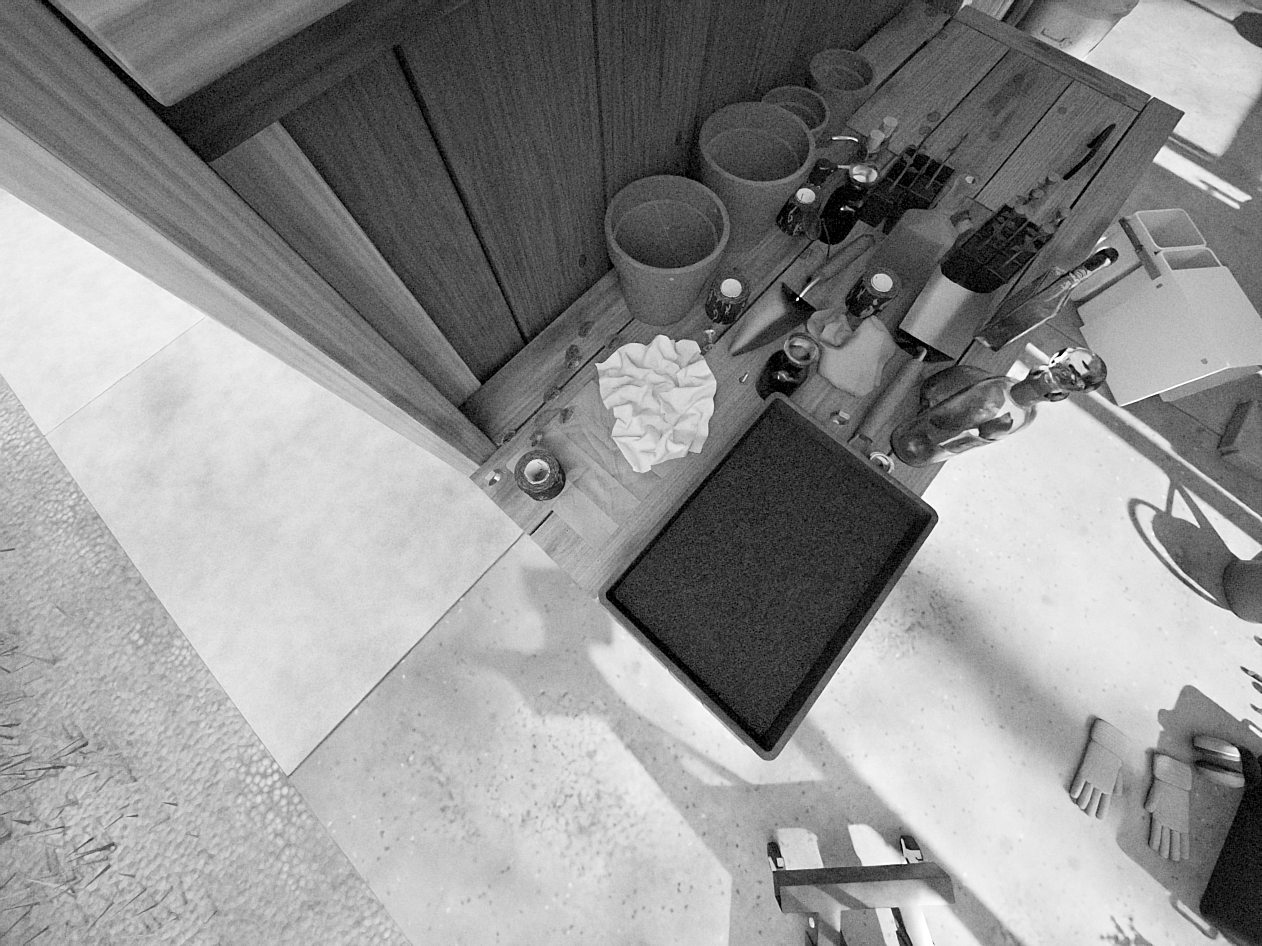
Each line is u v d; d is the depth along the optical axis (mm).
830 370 575
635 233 572
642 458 553
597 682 1268
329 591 1344
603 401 565
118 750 1198
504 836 1154
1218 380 1402
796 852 1144
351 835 1153
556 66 381
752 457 515
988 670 1278
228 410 1529
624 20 402
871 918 1101
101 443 1491
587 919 1100
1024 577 1358
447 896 1114
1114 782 1176
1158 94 2037
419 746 1217
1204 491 1443
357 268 345
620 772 1199
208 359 1591
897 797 1181
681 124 580
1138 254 1428
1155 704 1249
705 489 503
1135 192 1846
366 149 309
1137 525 1408
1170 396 1533
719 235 520
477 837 1153
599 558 521
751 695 439
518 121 389
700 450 546
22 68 127
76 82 136
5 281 1699
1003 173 710
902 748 1217
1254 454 1452
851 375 566
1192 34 2179
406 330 428
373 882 1122
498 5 312
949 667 1280
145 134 155
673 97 530
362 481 1451
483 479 550
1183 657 1287
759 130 585
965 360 603
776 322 613
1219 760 1205
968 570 1365
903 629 1312
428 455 1479
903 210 620
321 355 372
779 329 602
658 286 501
